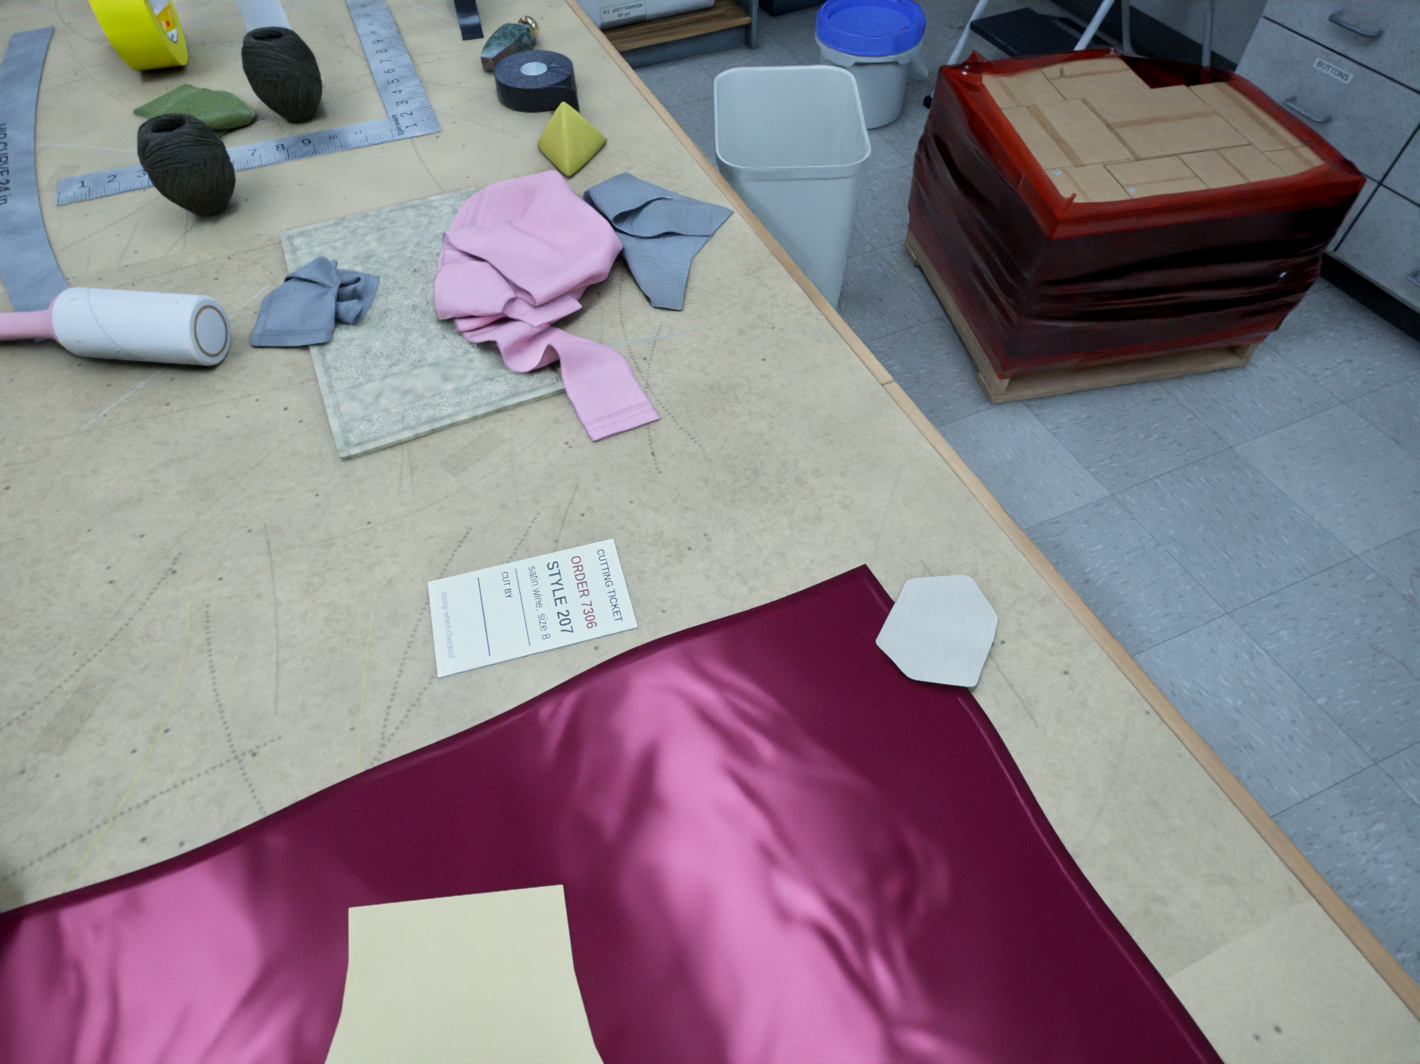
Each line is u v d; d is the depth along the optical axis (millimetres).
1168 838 446
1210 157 1648
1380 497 1727
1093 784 463
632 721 488
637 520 577
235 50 1004
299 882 438
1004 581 543
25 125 899
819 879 435
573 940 420
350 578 552
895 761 471
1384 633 1541
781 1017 399
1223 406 1887
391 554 563
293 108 877
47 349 691
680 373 665
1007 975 408
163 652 521
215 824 458
